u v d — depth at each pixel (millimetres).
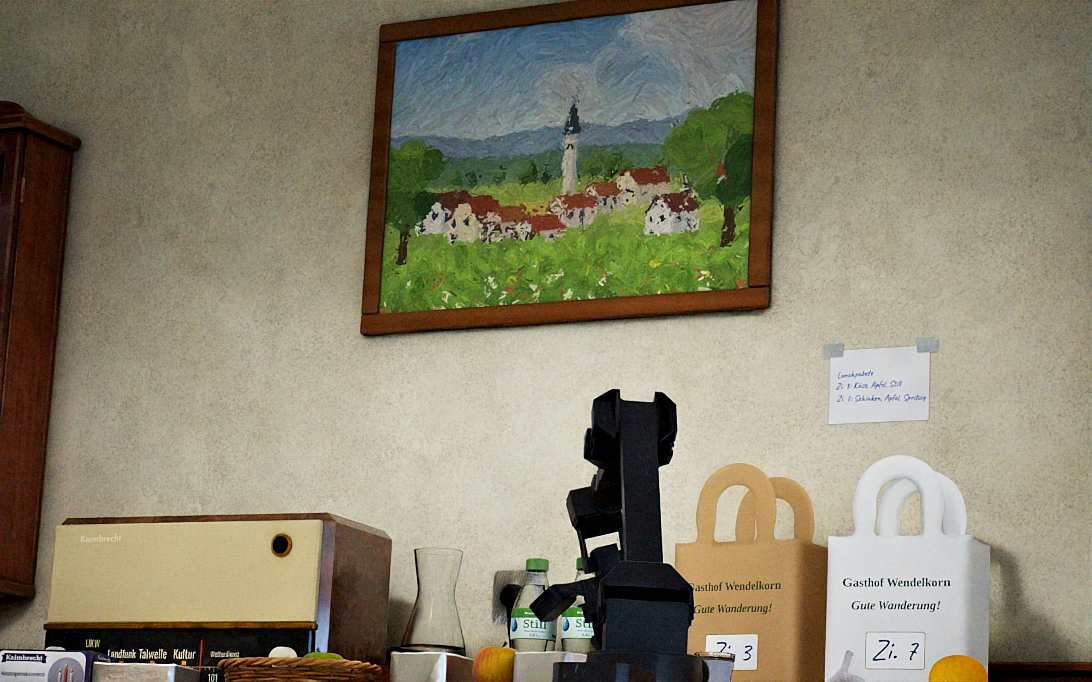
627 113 4273
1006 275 3942
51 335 4695
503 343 4302
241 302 4549
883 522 3820
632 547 3130
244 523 4071
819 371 4044
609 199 4255
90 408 4646
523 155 4343
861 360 4016
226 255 4583
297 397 4458
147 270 4652
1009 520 3863
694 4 4256
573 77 4332
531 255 4298
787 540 3767
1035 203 3945
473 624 4220
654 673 2965
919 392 3964
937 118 4044
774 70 4168
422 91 4458
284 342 4492
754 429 4073
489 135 4381
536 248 4296
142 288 4649
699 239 4168
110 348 4653
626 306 4195
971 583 3652
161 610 4098
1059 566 3815
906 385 3976
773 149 4147
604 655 3026
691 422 4123
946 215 4005
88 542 4177
